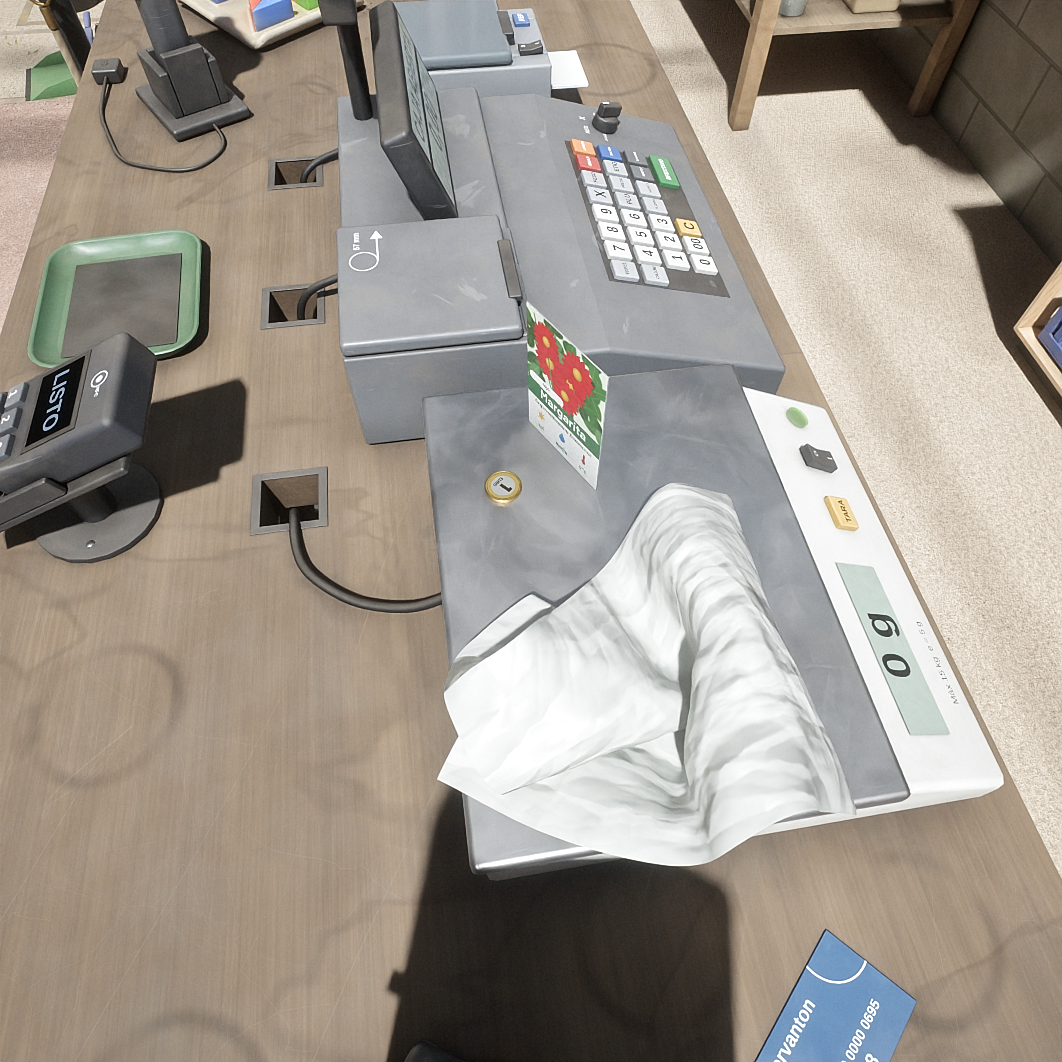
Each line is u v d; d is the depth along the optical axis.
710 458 0.475
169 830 0.439
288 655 0.499
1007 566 1.591
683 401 0.501
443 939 0.411
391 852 0.435
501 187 0.647
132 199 0.764
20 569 0.532
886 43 2.737
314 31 0.958
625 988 0.400
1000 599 1.548
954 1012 0.397
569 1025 0.391
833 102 2.582
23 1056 0.380
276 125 0.841
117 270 0.697
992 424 1.804
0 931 0.410
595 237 0.620
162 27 0.765
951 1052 0.387
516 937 0.412
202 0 0.959
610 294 0.581
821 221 2.222
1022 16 2.127
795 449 0.519
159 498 0.559
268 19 0.932
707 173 0.803
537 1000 0.397
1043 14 2.057
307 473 0.579
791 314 2.003
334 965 0.404
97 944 0.408
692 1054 0.385
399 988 0.399
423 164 0.549
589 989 0.400
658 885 0.427
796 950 0.411
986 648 1.488
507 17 0.767
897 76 2.683
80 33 1.211
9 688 0.484
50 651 0.499
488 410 0.494
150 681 0.488
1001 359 1.923
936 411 1.824
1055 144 2.072
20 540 0.544
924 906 0.424
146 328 0.657
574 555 0.435
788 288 2.059
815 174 2.351
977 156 2.365
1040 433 1.791
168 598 0.521
